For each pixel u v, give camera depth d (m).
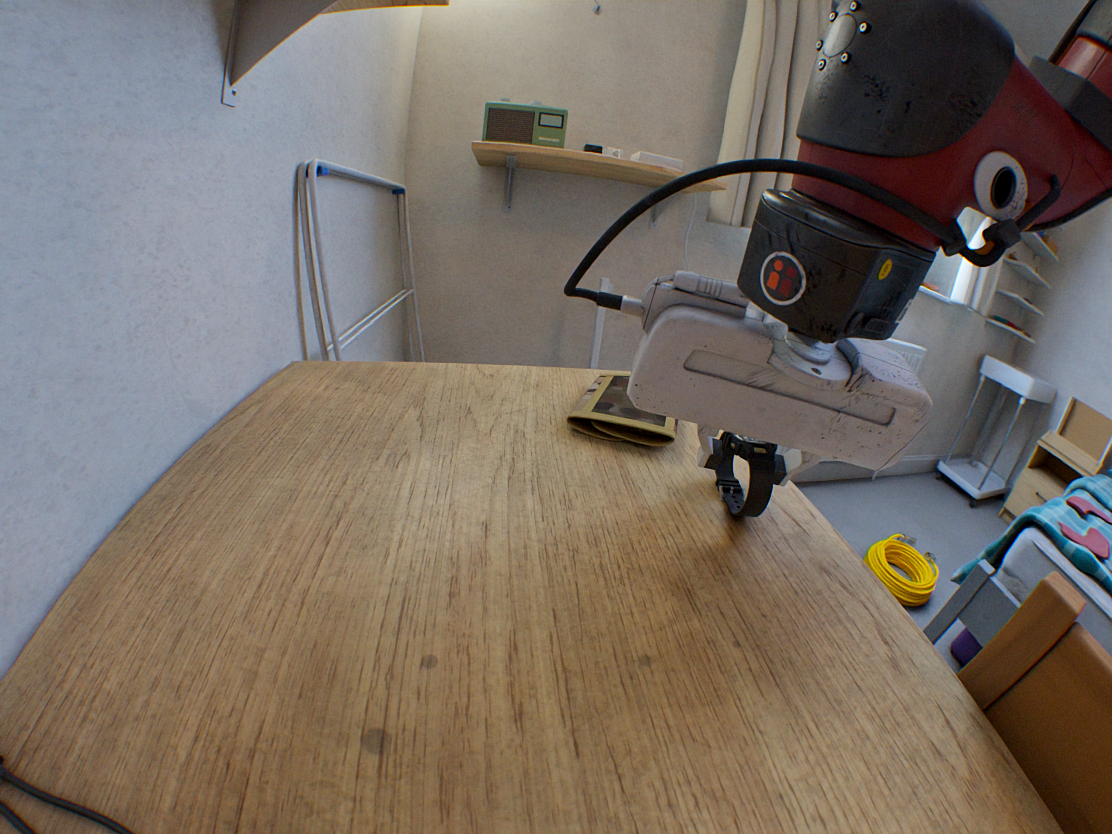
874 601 0.207
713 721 0.144
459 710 0.141
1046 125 0.072
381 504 0.250
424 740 0.126
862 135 0.110
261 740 0.104
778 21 0.721
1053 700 0.089
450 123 0.897
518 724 0.139
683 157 1.030
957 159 0.094
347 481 0.265
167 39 0.129
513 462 0.316
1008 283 1.418
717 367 0.222
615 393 0.412
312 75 0.368
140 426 0.211
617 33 0.826
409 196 0.974
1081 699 0.073
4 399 0.085
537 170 1.000
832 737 0.131
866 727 0.132
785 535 0.265
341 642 0.157
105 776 0.055
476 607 0.191
